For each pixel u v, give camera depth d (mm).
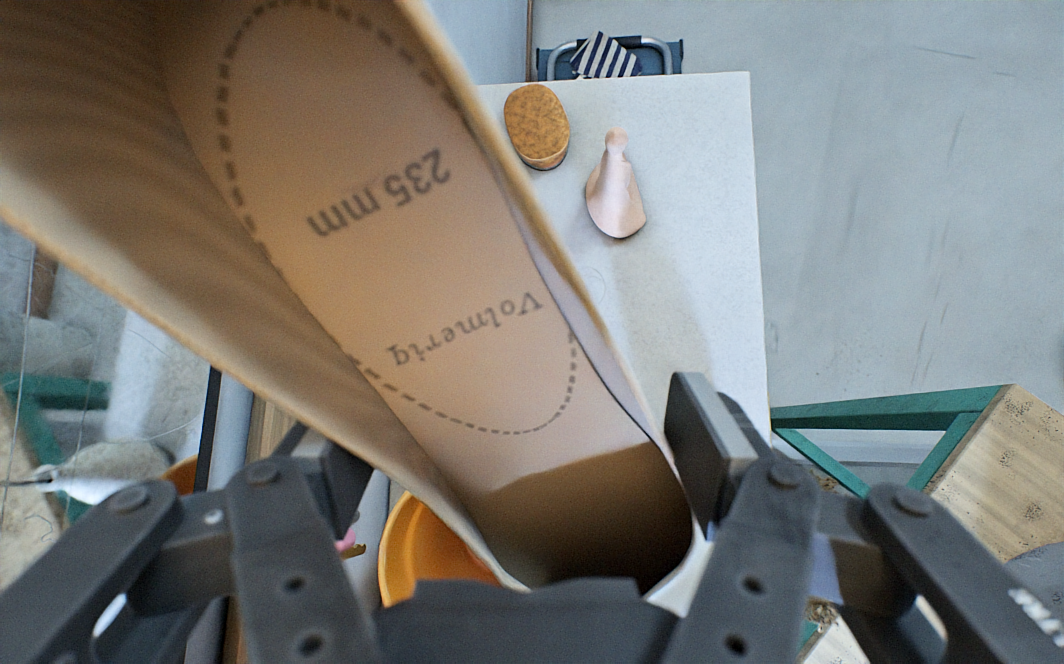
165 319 68
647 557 170
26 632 60
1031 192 1328
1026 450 484
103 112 68
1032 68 1385
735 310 472
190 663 243
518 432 137
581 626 62
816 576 85
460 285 104
